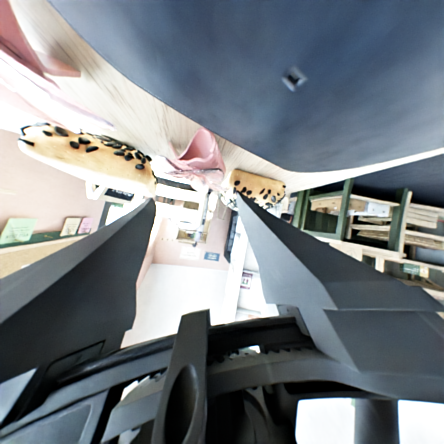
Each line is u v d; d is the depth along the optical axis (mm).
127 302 74
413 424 3146
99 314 59
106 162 129
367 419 60
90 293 54
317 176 144
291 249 51
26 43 63
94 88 93
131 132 130
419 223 1823
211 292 3670
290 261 51
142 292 3268
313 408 2743
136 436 50
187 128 105
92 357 58
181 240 3725
